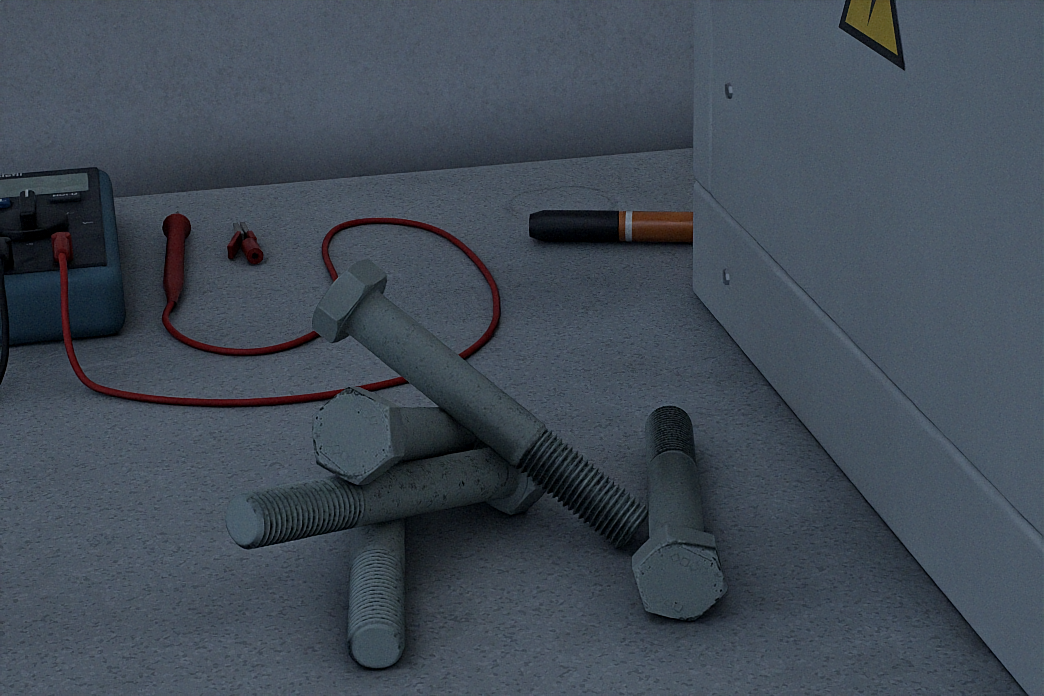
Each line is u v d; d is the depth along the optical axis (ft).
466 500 2.595
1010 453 2.234
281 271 3.562
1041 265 2.112
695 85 3.272
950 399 2.383
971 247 2.280
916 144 2.405
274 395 3.071
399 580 2.431
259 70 4.036
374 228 3.759
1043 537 2.177
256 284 3.506
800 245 2.849
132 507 2.741
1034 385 2.157
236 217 3.834
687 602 2.415
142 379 3.138
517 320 3.327
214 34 3.992
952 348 2.362
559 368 3.141
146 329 3.327
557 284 3.473
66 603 2.506
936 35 2.316
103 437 2.947
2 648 2.411
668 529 2.408
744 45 3.004
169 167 4.070
